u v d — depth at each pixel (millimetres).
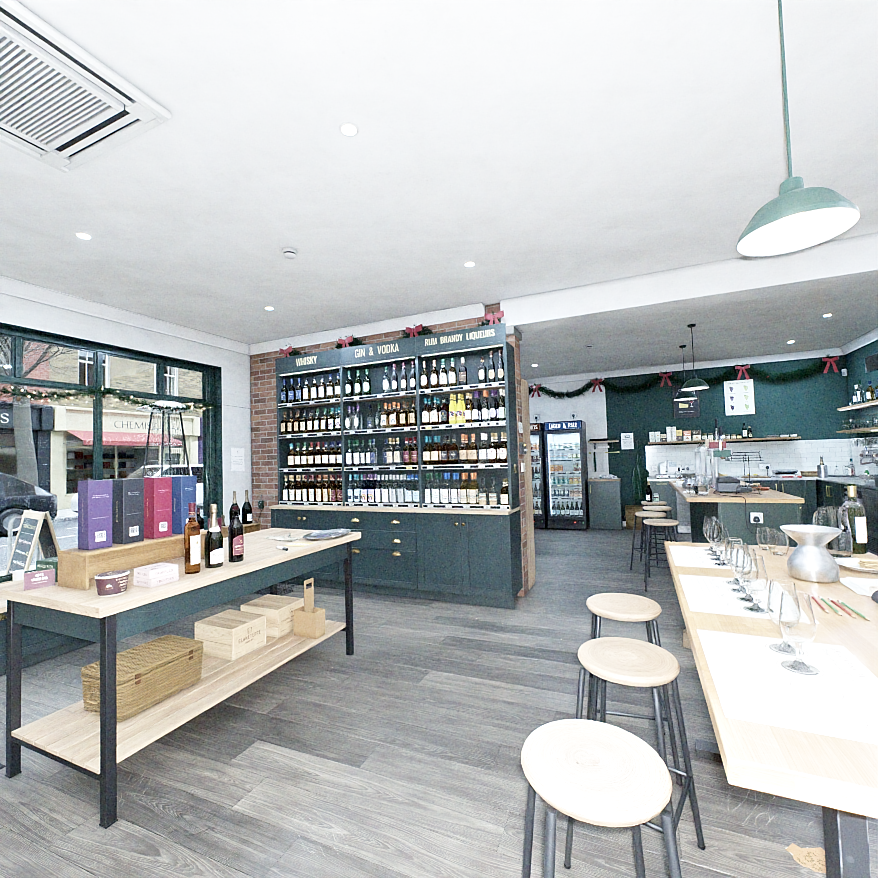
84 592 1893
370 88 1870
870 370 6318
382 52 1707
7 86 1785
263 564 2411
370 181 2494
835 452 7094
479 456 4276
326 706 2517
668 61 1783
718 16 1604
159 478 2295
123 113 1953
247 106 1945
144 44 1645
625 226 3074
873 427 5782
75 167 2254
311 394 5132
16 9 1476
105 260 3348
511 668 2902
